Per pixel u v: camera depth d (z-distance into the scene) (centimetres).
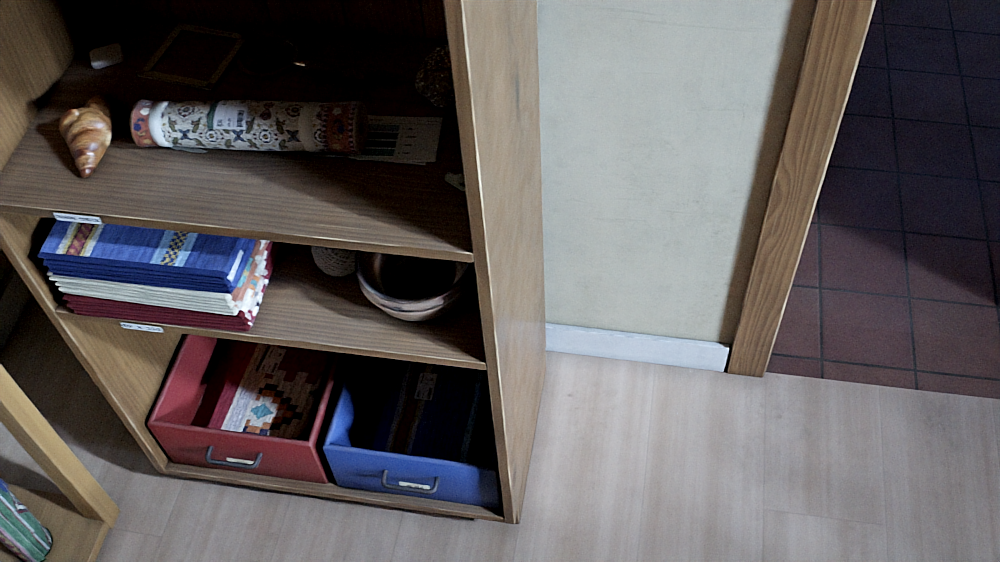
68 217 134.3
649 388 217.2
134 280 144.8
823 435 208.2
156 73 149.7
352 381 194.1
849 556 192.1
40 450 176.1
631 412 213.8
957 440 205.8
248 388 203.5
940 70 274.4
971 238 237.9
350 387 193.2
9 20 136.8
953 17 288.1
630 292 203.9
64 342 233.0
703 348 212.8
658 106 162.7
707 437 209.3
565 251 196.9
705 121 163.5
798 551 193.3
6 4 135.6
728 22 147.4
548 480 205.1
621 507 200.7
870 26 287.0
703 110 161.7
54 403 222.8
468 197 117.0
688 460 206.3
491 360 145.1
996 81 270.8
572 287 206.0
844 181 251.1
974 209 243.4
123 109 145.6
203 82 147.8
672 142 168.5
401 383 205.1
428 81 141.9
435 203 131.1
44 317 237.8
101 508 198.0
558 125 170.0
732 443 208.1
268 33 154.6
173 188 135.3
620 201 182.5
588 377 219.7
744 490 201.6
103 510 198.9
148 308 150.9
